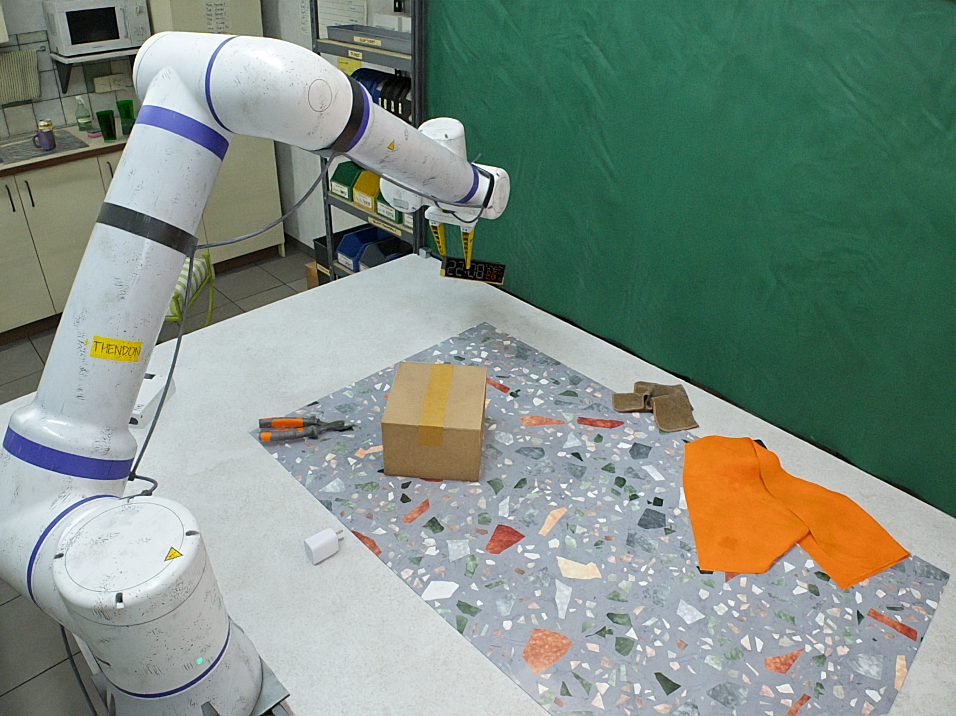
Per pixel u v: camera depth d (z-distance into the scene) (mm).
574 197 1626
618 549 1124
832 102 1117
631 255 1574
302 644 943
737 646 968
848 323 1251
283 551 1087
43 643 1835
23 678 1732
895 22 997
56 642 1843
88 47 3046
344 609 999
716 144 1308
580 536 1146
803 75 1136
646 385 1542
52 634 1864
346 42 2450
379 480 1239
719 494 1243
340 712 860
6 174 2793
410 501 1198
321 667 914
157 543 676
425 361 1584
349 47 2382
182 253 808
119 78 3467
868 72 1055
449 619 993
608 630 988
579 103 1510
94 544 667
